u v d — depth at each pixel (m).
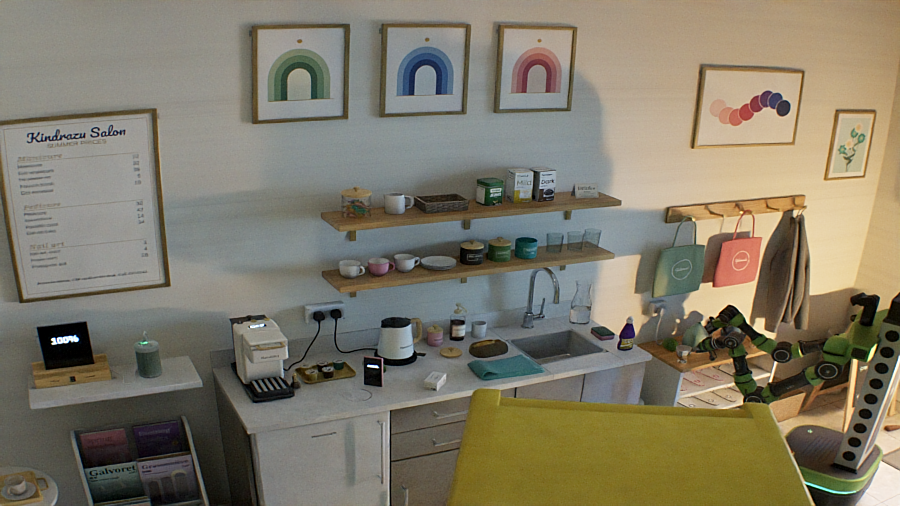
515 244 3.448
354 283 3.105
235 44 2.731
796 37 3.757
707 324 4.070
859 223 4.518
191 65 2.699
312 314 3.239
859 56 3.996
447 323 3.563
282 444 2.874
